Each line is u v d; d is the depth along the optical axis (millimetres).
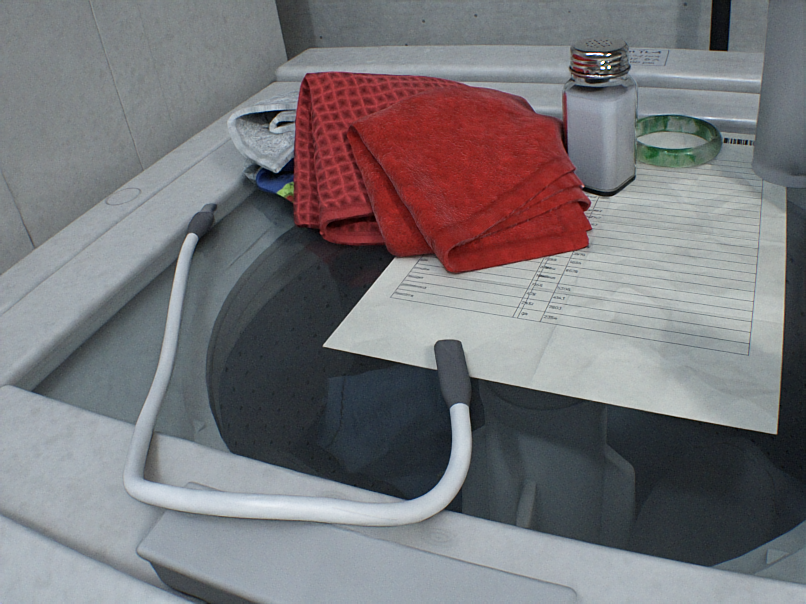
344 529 223
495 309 360
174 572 225
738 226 392
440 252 378
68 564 219
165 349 356
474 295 372
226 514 223
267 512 221
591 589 218
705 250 377
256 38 727
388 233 405
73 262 452
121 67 564
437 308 367
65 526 267
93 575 215
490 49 670
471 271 391
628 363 313
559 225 399
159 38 600
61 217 531
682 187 438
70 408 329
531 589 195
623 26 749
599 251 390
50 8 491
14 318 404
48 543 227
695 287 351
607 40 410
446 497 250
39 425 321
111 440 306
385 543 216
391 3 842
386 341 351
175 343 363
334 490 268
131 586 209
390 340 351
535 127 437
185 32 629
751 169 446
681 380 299
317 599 202
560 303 357
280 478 277
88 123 543
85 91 535
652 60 590
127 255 449
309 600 202
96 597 210
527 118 446
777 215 396
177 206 499
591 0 747
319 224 444
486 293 372
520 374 318
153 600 205
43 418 324
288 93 539
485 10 802
